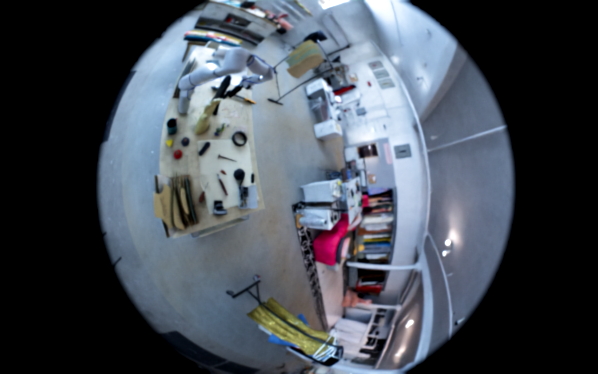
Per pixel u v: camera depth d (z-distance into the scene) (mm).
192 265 886
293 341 606
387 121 4556
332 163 4540
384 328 3459
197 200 583
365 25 1486
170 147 418
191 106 496
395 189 4945
